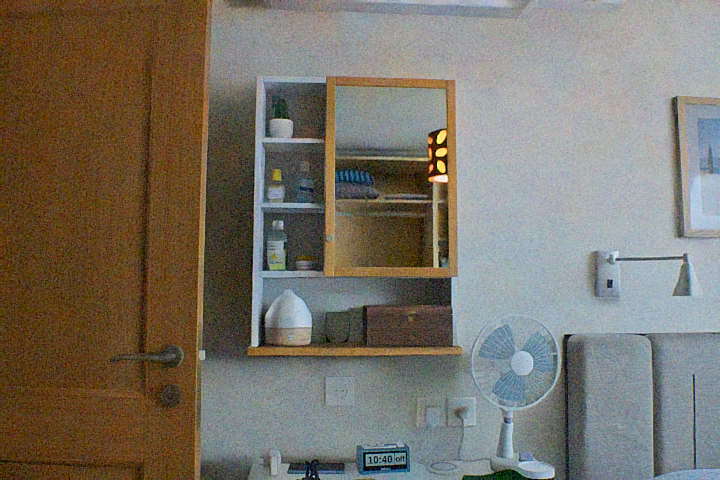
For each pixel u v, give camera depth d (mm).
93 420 1303
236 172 1701
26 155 1374
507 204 1751
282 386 1658
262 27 1744
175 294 1317
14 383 1327
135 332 1323
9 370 1331
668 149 1804
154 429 1293
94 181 1359
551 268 1743
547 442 1698
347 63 1753
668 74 1826
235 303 1669
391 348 1533
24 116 1383
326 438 1654
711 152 1798
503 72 1786
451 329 1544
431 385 1688
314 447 1650
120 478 1296
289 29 1750
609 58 1816
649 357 1619
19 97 1388
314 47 1750
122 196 1352
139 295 1330
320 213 1699
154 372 1305
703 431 1604
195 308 1312
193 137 1347
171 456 1286
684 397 1611
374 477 1505
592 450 1588
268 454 1561
